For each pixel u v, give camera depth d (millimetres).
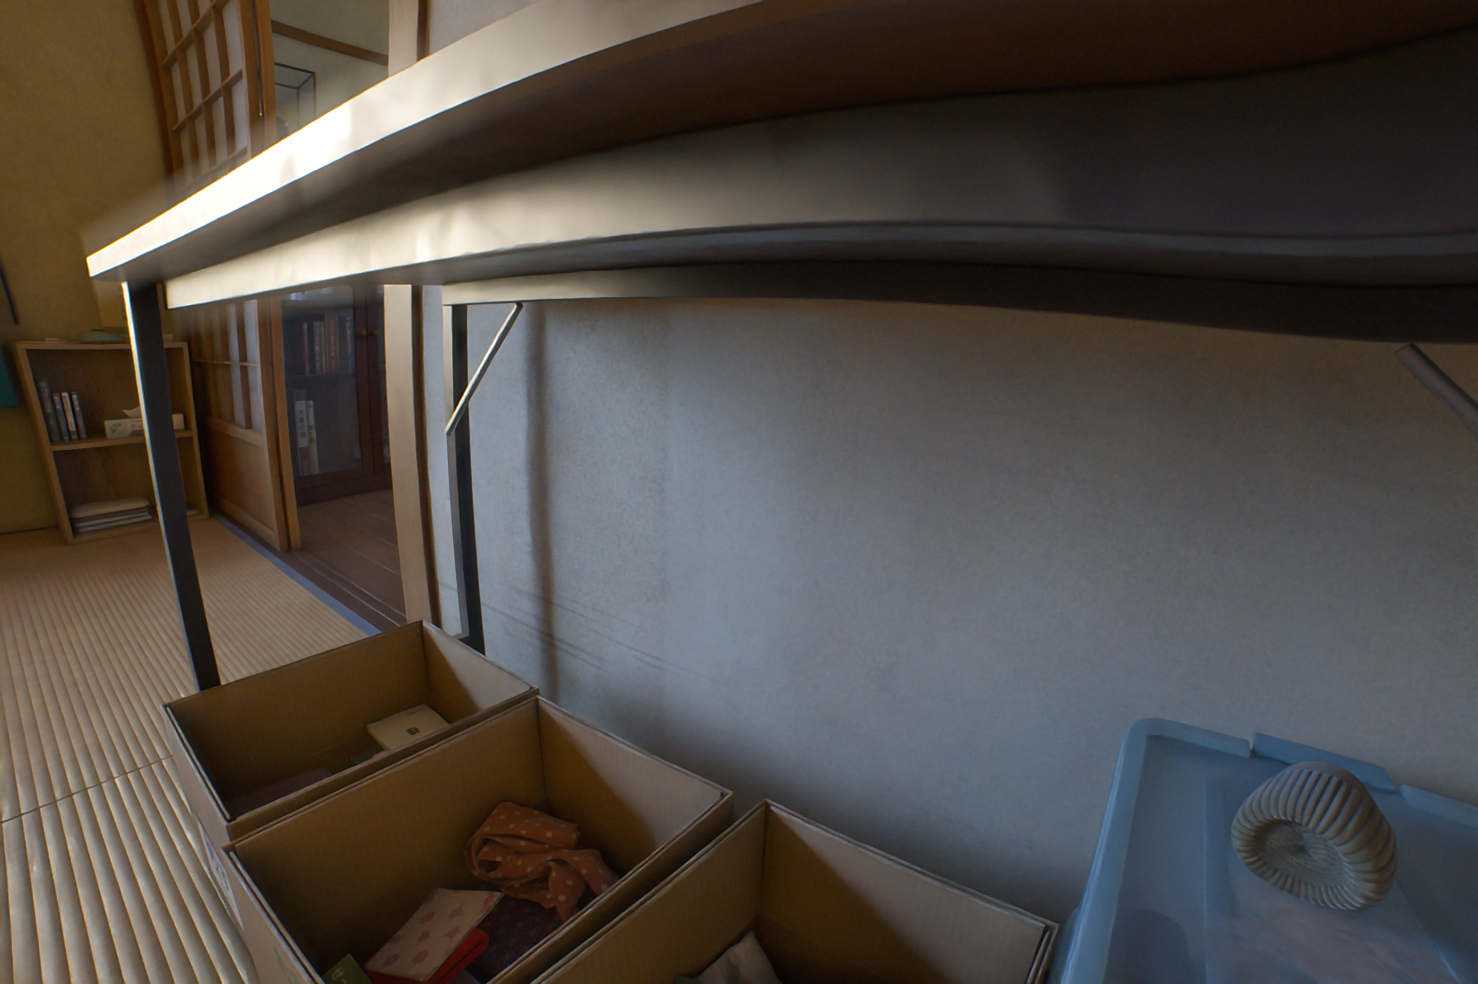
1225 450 497
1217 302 387
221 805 525
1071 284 442
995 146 138
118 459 2119
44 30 1820
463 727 707
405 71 175
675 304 803
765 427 762
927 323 632
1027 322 577
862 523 714
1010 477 613
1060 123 128
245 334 1883
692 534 854
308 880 538
